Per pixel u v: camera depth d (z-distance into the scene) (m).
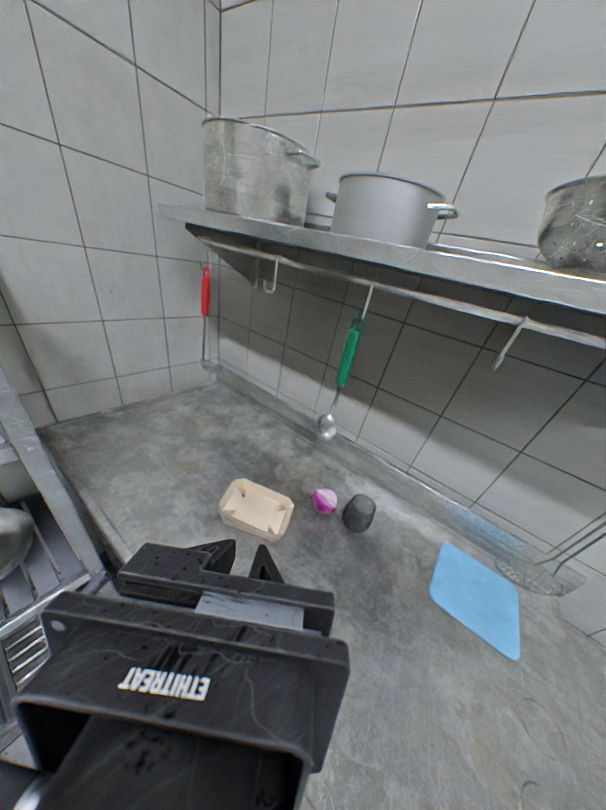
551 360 0.538
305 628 0.100
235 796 0.065
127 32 0.586
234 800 0.064
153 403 1.033
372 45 0.533
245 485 0.731
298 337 0.911
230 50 0.707
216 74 0.742
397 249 0.383
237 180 0.537
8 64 0.496
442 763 0.400
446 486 0.776
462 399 0.665
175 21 0.634
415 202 0.418
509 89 0.448
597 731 0.482
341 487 0.850
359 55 0.551
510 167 0.479
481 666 0.514
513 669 0.521
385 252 0.394
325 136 0.642
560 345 0.522
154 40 0.623
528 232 0.494
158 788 0.058
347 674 0.080
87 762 0.062
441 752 0.409
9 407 0.419
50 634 0.087
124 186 0.703
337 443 0.943
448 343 0.639
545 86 0.425
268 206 0.566
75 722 0.090
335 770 0.374
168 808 0.056
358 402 0.857
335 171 0.656
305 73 0.621
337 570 0.618
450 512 0.769
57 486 0.536
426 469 0.794
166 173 0.759
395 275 0.657
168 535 0.608
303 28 0.593
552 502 0.625
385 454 0.865
